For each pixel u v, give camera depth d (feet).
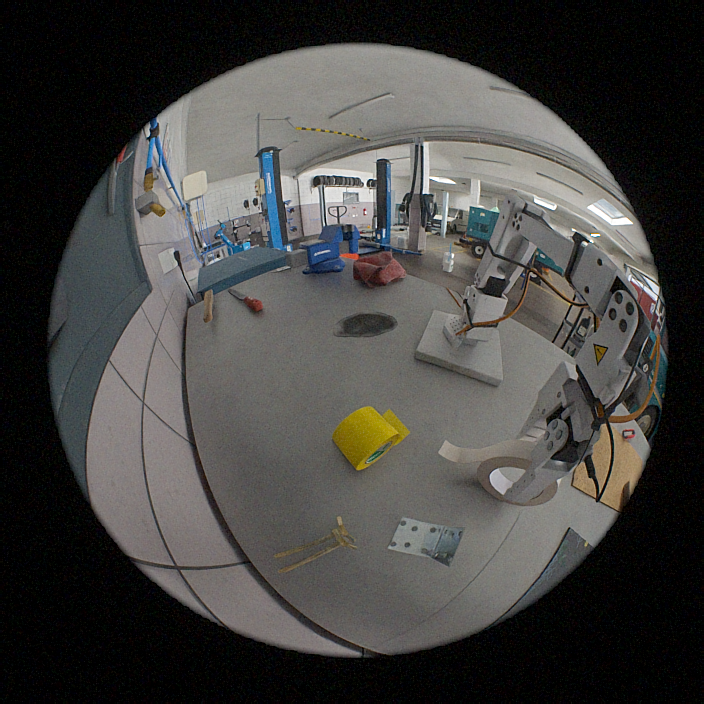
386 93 2.744
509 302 7.881
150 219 0.757
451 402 0.803
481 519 0.394
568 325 3.696
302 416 0.784
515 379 0.860
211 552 0.219
